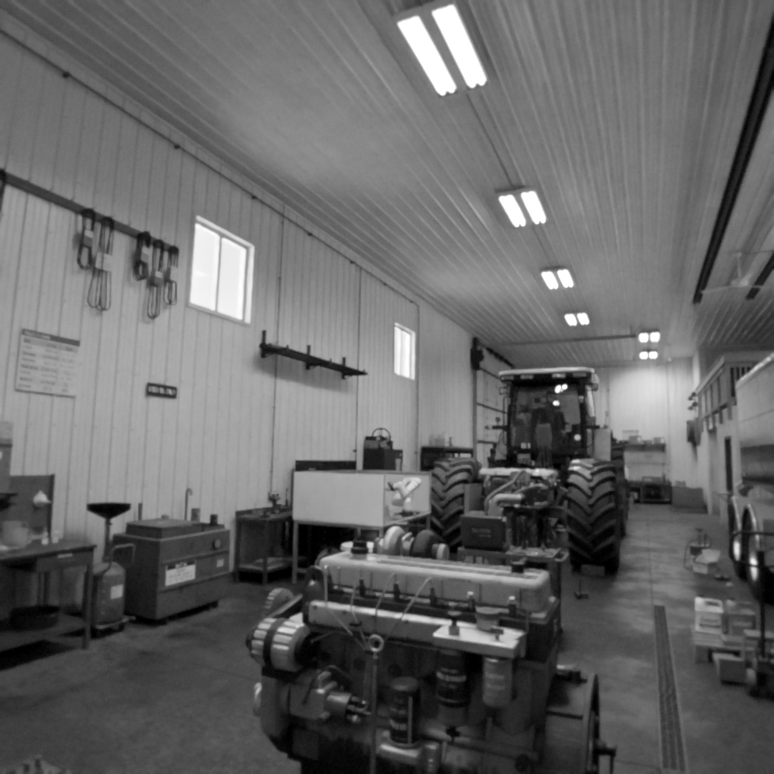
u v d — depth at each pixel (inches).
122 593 201.69
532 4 184.96
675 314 588.29
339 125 260.07
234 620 222.23
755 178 296.20
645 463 849.30
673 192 316.88
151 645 189.68
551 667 65.31
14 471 188.94
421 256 434.07
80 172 215.97
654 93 229.45
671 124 250.95
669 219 353.54
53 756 116.43
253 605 245.23
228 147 280.52
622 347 771.85
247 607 241.73
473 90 225.65
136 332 239.15
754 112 219.37
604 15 188.31
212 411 281.12
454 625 61.14
